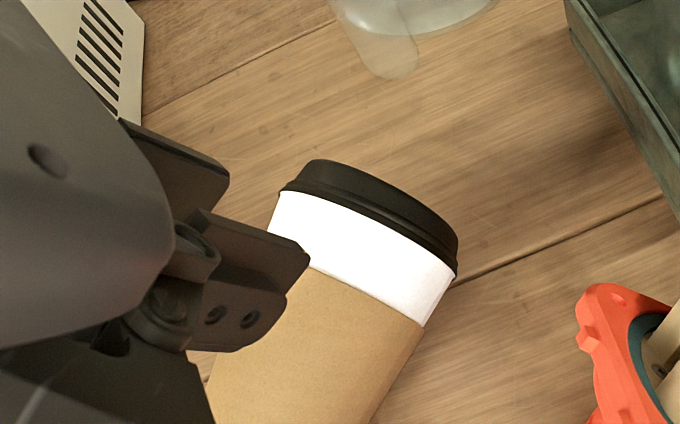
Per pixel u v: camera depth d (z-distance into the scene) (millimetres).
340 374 197
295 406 195
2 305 62
